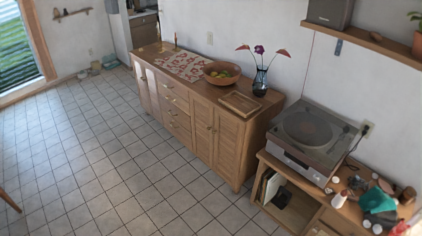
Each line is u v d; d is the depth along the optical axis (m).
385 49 0.717
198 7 1.829
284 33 1.323
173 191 1.894
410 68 0.814
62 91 3.352
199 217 1.691
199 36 1.995
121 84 3.428
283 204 1.643
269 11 1.332
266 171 1.539
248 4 1.430
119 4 3.112
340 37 0.854
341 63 1.112
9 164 2.076
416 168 0.932
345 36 0.834
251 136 1.457
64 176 1.994
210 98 1.500
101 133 2.513
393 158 1.040
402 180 1.023
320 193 1.091
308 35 1.201
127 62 3.809
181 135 2.102
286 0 1.203
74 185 1.915
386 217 0.883
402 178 1.021
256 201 1.684
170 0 2.086
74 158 2.192
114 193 1.866
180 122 1.997
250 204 1.768
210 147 1.758
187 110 1.797
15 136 2.469
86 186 1.913
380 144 1.086
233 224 1.632
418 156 0.907
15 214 1.595
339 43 1.067
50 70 3.293
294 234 1.435
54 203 1.739
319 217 1.163
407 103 0.884
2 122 2.719
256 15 1.424
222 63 1.725
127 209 1.742
